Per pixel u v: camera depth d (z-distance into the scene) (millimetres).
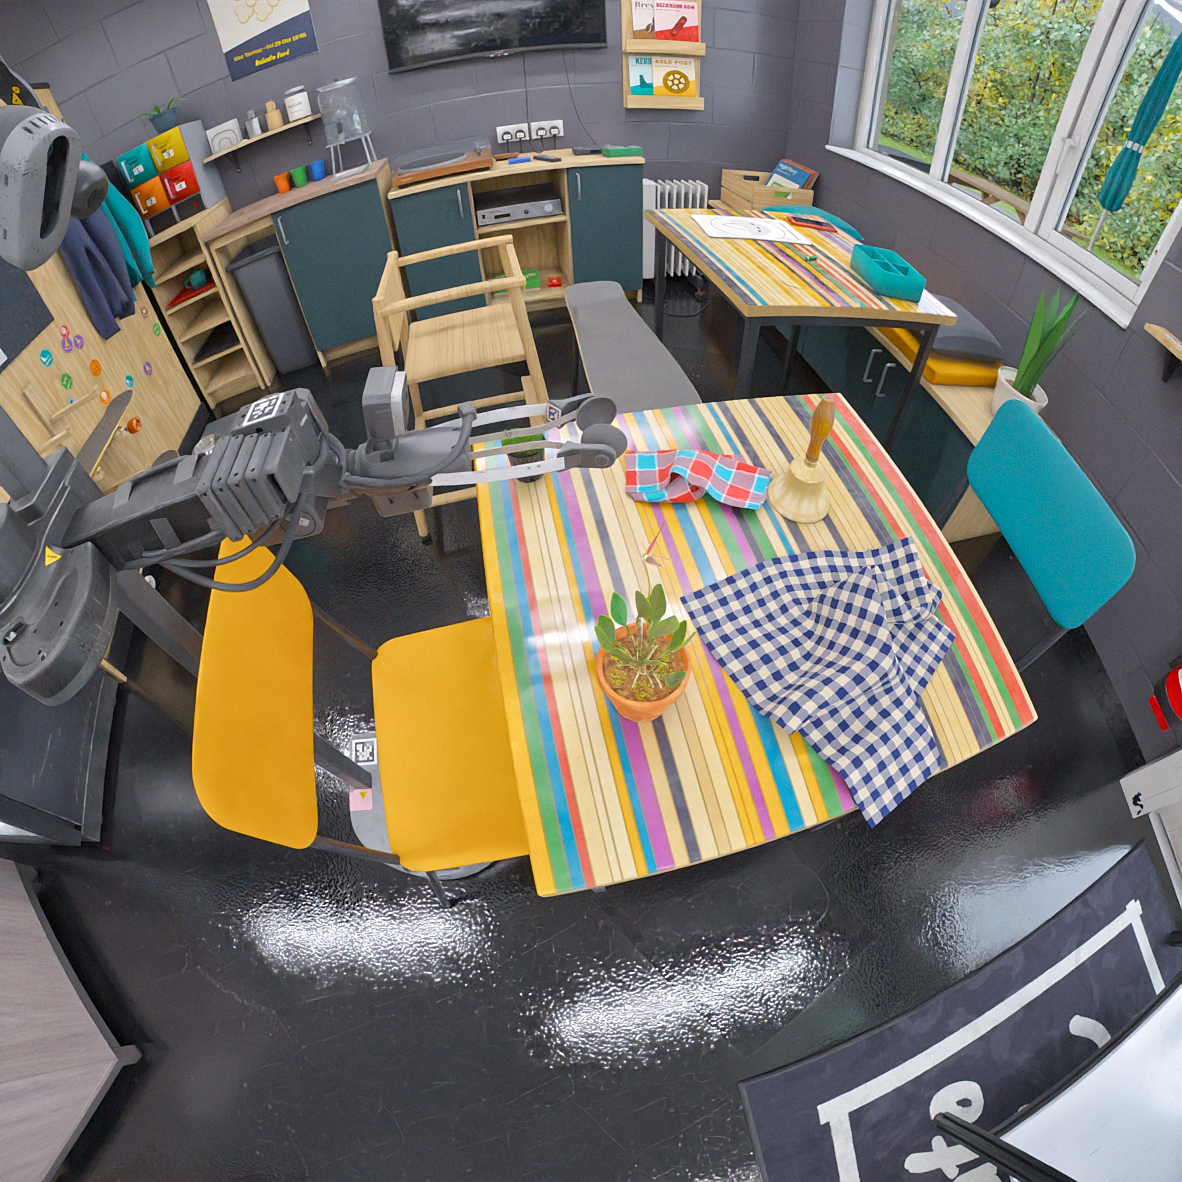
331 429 1949
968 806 1074
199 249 1689
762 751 479
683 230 1212
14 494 268
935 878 988
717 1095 761
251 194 1665
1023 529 710
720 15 1367
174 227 1408
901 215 1523
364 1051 815
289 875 1050
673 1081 791
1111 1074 457
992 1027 729
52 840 864
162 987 820
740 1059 808
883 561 566
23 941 661
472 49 1366
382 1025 859
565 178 1785
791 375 2026
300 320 2057
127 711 1280
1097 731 1118
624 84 1669
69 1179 442
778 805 449
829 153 1737
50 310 956
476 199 2003
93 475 1088
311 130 1517
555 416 478
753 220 1280
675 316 2303
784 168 2016
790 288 1002
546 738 496
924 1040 754
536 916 1023
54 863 956
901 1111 659
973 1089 647
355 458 434
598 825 449
